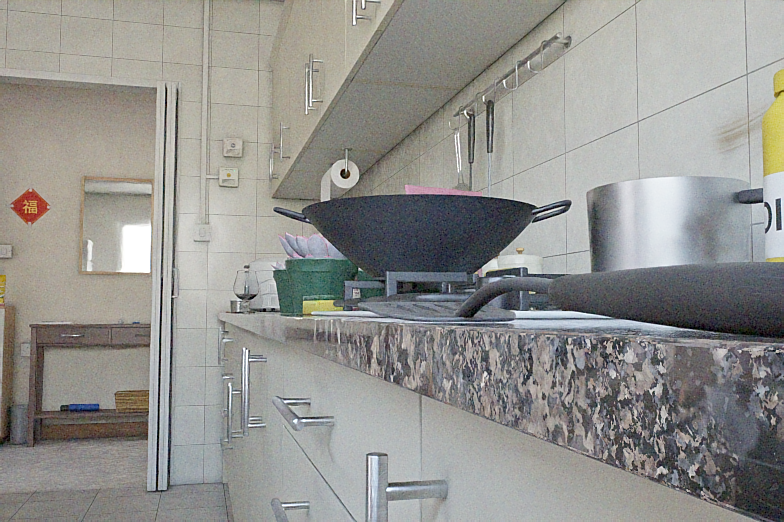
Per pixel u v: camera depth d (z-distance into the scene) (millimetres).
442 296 669
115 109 5341
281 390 1188
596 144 1337
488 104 1681
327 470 755
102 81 3785
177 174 3852
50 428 5086
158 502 3411
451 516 386
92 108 5301
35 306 5122
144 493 3580
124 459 4402
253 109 3978
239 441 2346
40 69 3716
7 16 3692
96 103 5310
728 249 777
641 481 222
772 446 119
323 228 972
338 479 695
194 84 3907
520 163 1656
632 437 157
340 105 2186
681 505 203
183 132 3876
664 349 147
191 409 3798
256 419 1532
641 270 192
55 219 5191
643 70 1198
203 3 3946
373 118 2332
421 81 1957
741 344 126
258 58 4003
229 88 3952
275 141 3790
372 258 952
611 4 1297
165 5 3894
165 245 3691
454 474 383
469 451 362
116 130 5334
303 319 659
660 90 1153
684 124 1093
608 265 819
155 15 3877
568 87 1444
